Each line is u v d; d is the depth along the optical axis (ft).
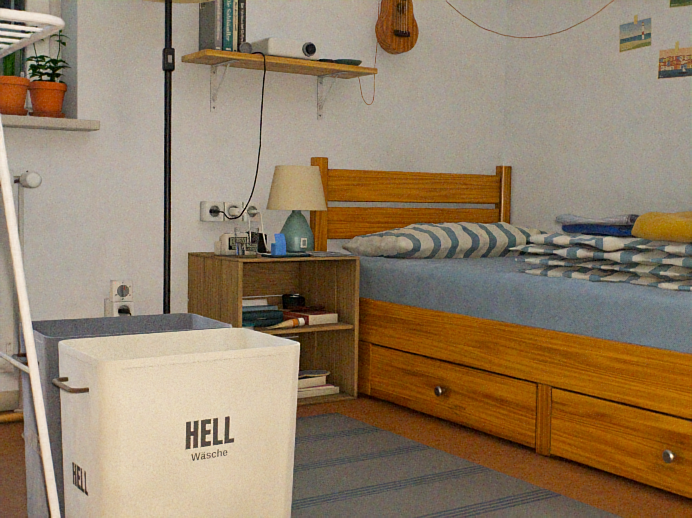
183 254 10.466
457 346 9.053
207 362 4.931
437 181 12.202
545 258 8.480
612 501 6.910
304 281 11.108
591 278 7.911
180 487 4.905
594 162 11.679
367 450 8.124
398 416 9.503
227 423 5.029
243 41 10.236
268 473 5.208
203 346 5.764
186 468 4.915
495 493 6.989
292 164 11.179
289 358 5.221
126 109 10.002
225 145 10.675
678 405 6.957
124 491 4.727
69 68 9.910
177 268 10.435
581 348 7.738
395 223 11.863
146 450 4.776
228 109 10.669
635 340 7.384
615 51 11.372
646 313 7.265
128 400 4.697
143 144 10.131
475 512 6.555
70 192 9.721
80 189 9.777
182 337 5.682
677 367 6.958
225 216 10.553
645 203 11.044
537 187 12.506
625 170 11.280
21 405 9.430
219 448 5.017
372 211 11.653
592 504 6.833
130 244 10.115
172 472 4.871
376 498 6.824
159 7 10.141
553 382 8.008
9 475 7.294
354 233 11.522
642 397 7.230
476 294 8.905
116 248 10.031
